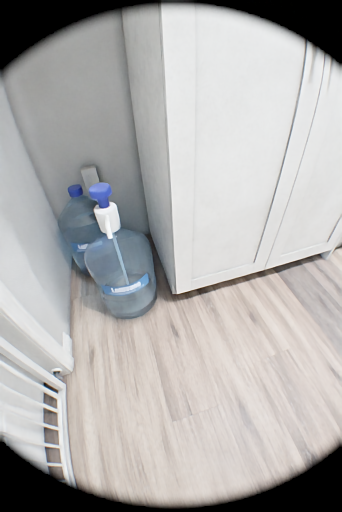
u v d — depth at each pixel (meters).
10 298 0.547
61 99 0.839
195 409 0.742
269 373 0.815
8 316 0.534
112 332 0.970
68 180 1.081
